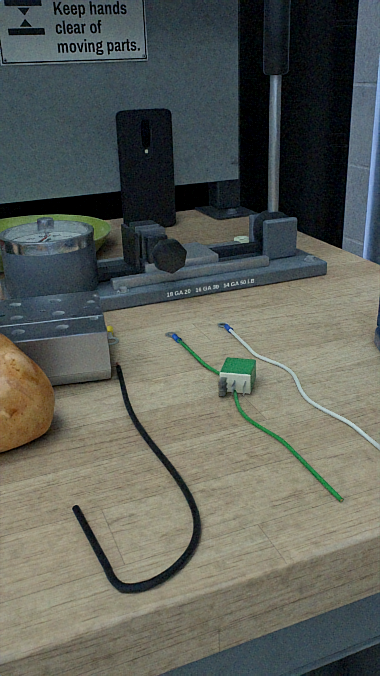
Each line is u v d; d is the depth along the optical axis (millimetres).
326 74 1214
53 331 459
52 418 402
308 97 1152
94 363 463
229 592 291
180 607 283
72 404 447
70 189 902
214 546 311
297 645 440
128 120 849
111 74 865
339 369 484
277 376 476
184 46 887
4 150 850
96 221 859
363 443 390
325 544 310
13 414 377
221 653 413
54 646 264
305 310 600
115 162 911
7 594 287
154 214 910
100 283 645
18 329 465
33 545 316
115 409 439
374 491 346
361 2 1559
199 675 413
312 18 1100
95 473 371
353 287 655
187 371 489
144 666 289
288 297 634
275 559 302
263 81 1159
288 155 1192
